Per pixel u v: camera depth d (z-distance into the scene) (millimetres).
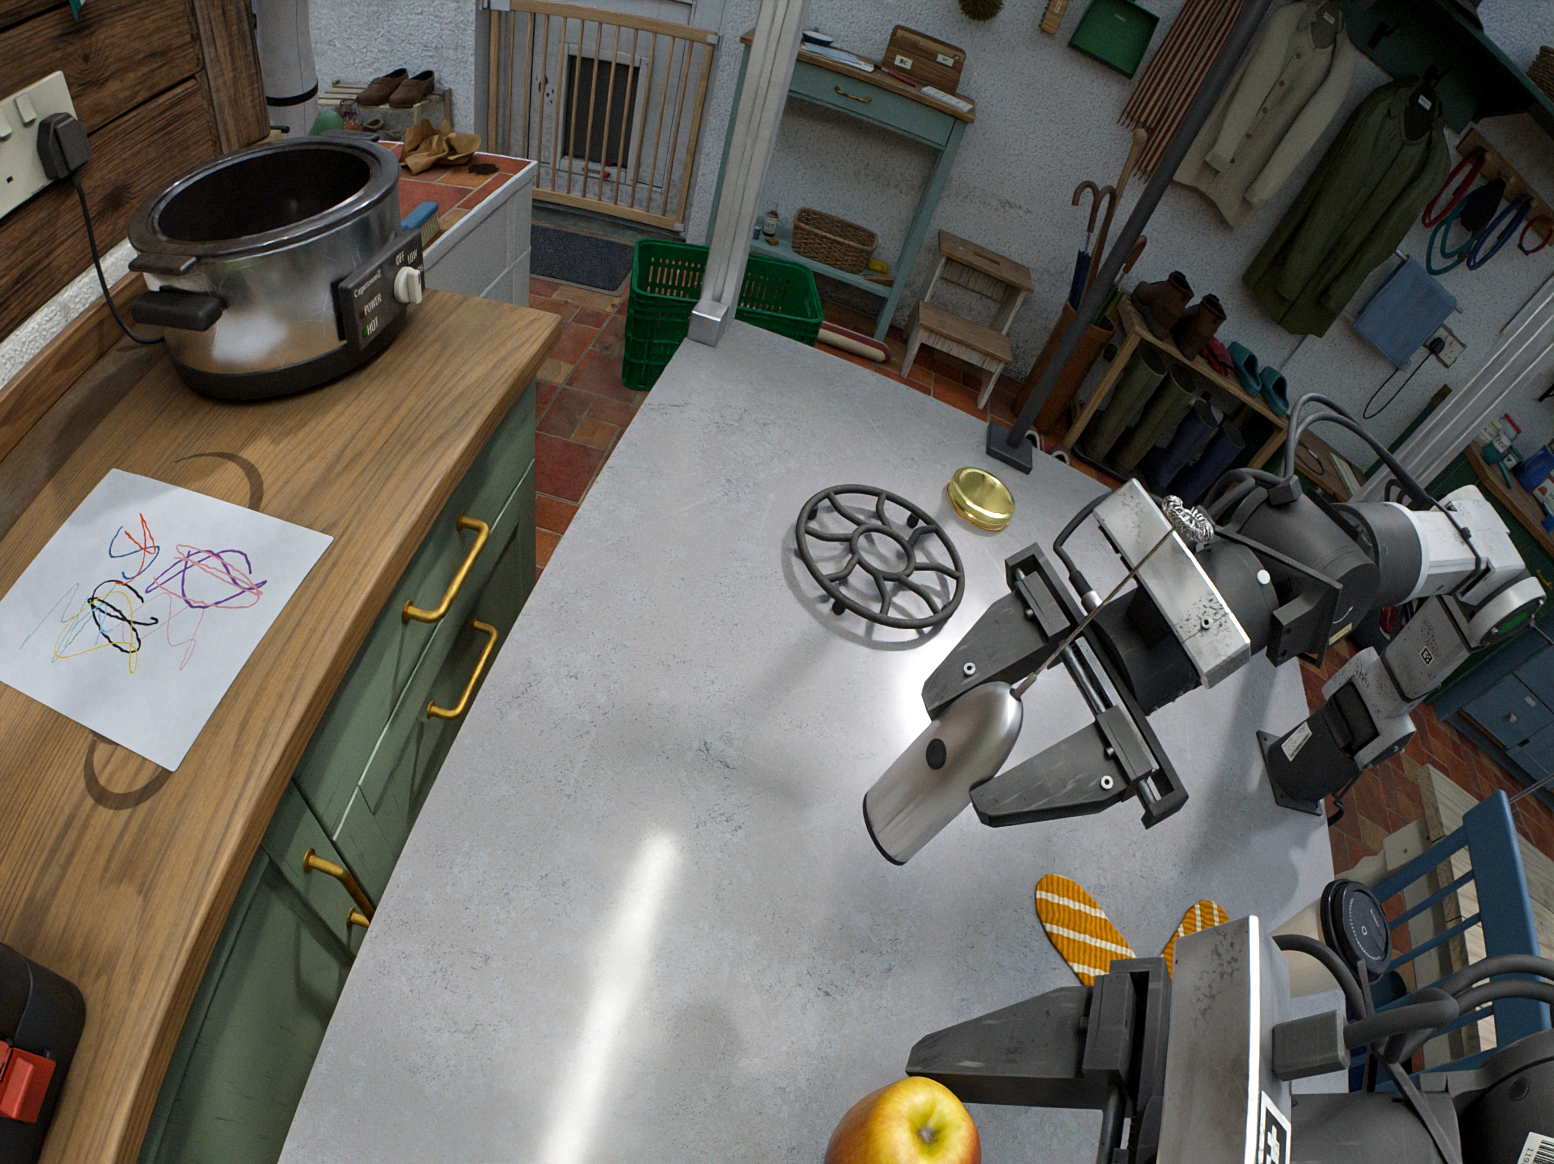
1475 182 1222
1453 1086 146
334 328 531
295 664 472
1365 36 1069
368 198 469
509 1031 455
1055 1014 247
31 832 384
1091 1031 227
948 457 775
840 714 599
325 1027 715
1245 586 297
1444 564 305
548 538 1696
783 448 716
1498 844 739
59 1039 328
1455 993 147
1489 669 2209
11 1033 286
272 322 488
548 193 2258
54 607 444
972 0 1366
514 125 2100
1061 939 560
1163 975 228
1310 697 2199
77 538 470
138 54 411
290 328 502
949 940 543
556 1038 459
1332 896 515
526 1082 445
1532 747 2318
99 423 519
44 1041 315
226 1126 528
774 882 531
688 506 655
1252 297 1886
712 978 496
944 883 560
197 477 516
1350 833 1987
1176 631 273
